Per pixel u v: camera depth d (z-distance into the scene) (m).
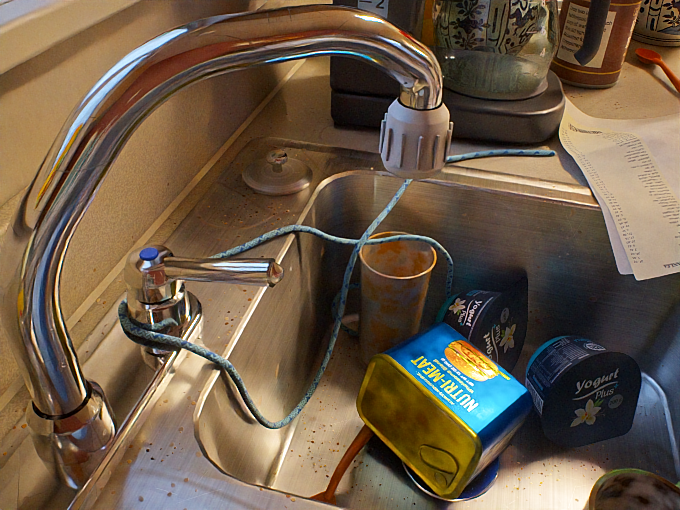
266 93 0.735
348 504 0.519
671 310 0.603
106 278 0.462
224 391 0.411
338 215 0.624
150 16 0.494
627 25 0.765
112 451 0.327
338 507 0.324
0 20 0.314
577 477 0.547
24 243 0.249
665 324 0.612
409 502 0.523
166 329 0.395
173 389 0.382
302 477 0.538
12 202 0.368
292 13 0.261
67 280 0.416
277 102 0.736
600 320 0.635
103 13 0.386
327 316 0.673
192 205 0.552
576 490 0.537
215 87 0.592
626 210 0.567
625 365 0.545
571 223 0.585
